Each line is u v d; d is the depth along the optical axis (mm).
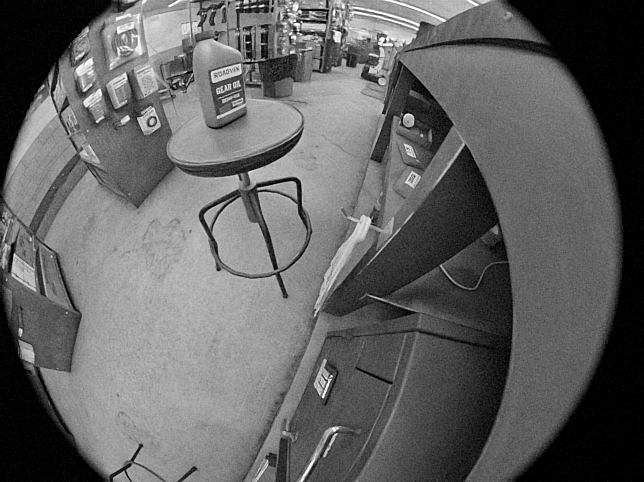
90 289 681
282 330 794
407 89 760
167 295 794
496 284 432
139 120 703
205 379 632
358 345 316
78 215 936
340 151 1468
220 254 940
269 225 1052
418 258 224
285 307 847
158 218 1010
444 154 121
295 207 1129
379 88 2970
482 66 51
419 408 124
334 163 1375
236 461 424
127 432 301
